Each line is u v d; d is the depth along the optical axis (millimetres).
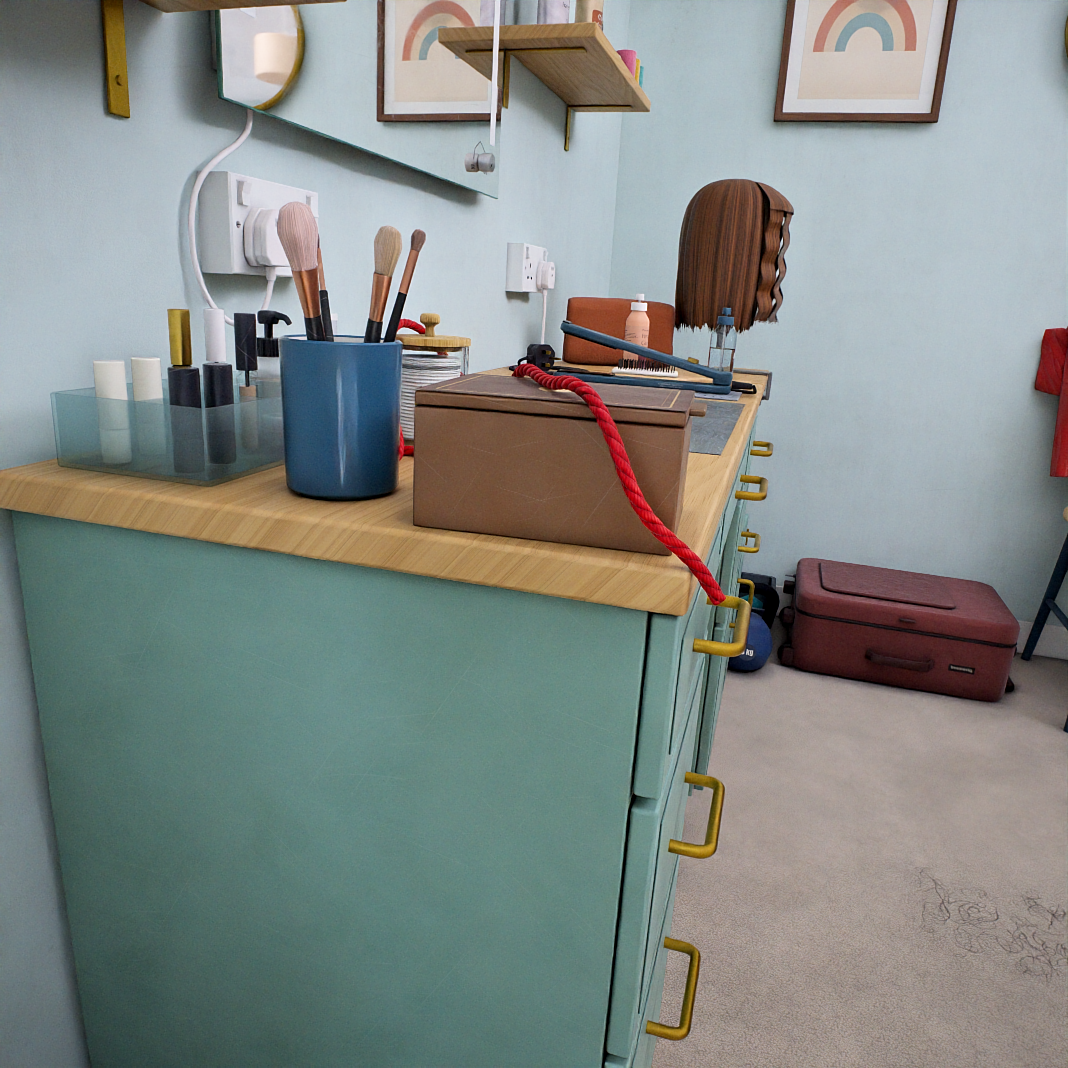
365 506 509
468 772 505
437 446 456
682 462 439
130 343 668
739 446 814
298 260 460
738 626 579
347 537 473
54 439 609
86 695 587
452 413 449
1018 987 1126
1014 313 2083
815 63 2055
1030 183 2000
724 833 1432
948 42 1952
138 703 573
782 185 2164
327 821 550
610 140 2146
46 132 566
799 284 2215
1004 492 2198
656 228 2285
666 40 2154
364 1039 595
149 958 643
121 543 540
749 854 1380
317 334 487
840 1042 1028
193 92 696
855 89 2044
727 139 2174
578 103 1708
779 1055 1006
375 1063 598
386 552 468
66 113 579
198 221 724
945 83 1998
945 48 1957
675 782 568
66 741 605
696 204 1586
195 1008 642
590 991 522
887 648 2007
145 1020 666
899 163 2072
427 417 452
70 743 605
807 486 2346
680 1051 1005
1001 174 2013
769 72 2104
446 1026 567
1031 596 2245
